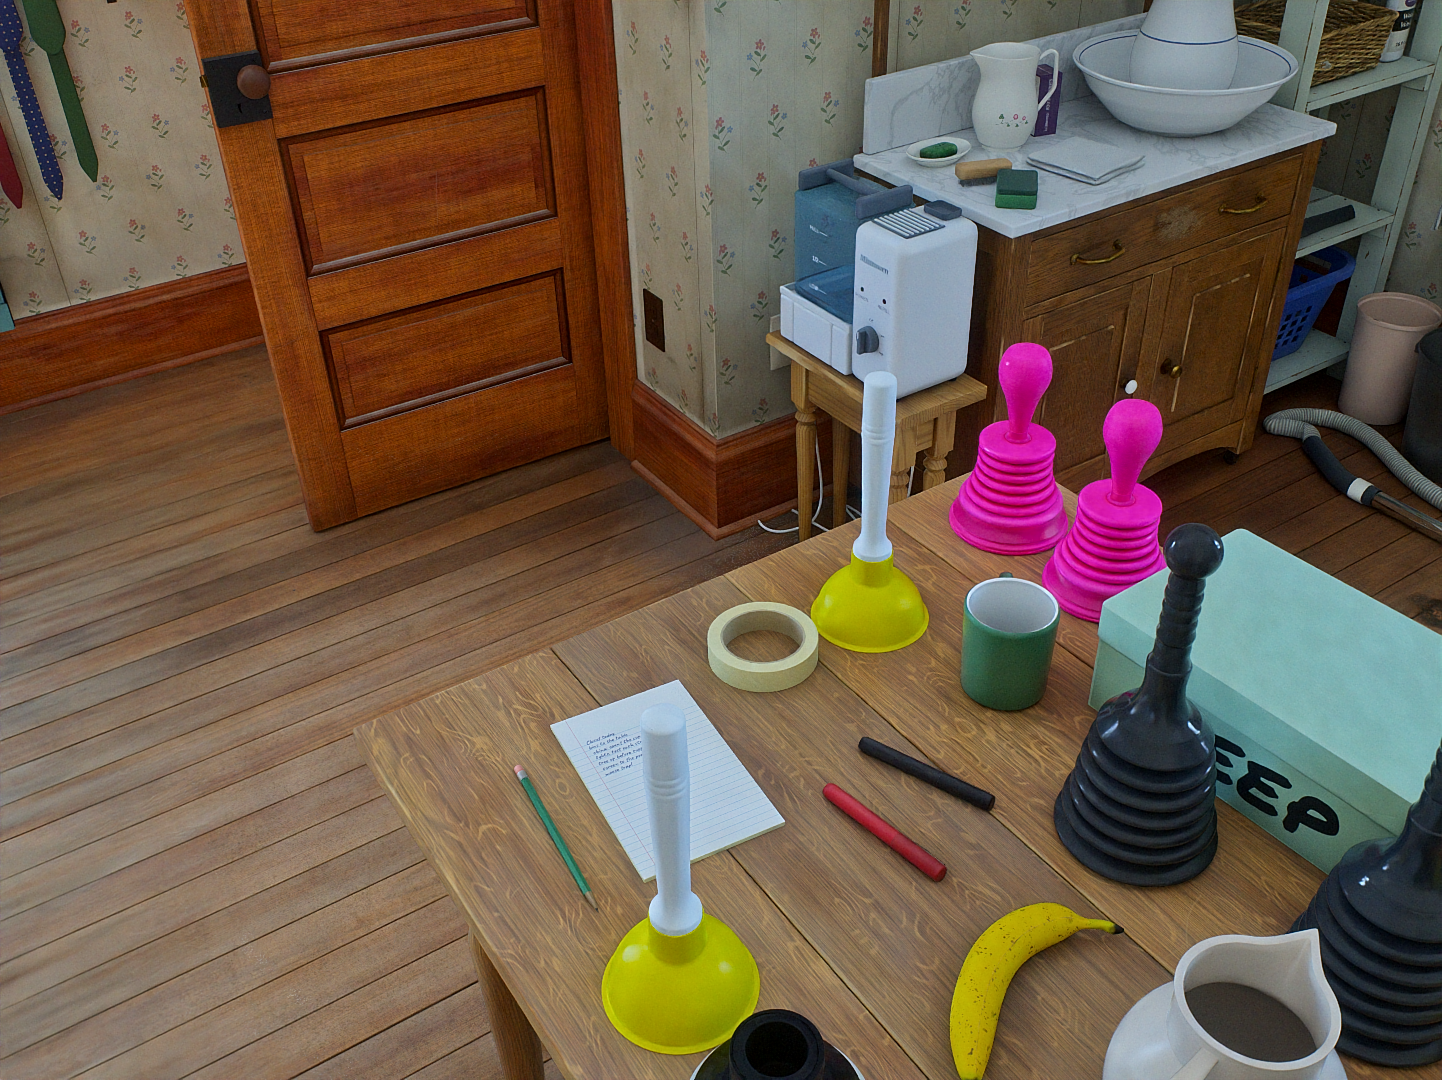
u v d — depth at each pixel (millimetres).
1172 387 2625
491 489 2918
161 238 3285
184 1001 1877
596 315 2887
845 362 2303
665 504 2851
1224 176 2392
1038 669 1187
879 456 1211
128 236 3241
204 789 2209
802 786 1147
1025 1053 935
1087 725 1197
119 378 3358
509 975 1001
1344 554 2641
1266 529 2716
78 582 2684
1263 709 1043
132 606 2616
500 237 2681
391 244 2581
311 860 2079
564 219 2735
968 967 958
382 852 2088
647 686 1256
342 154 2445
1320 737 1015
